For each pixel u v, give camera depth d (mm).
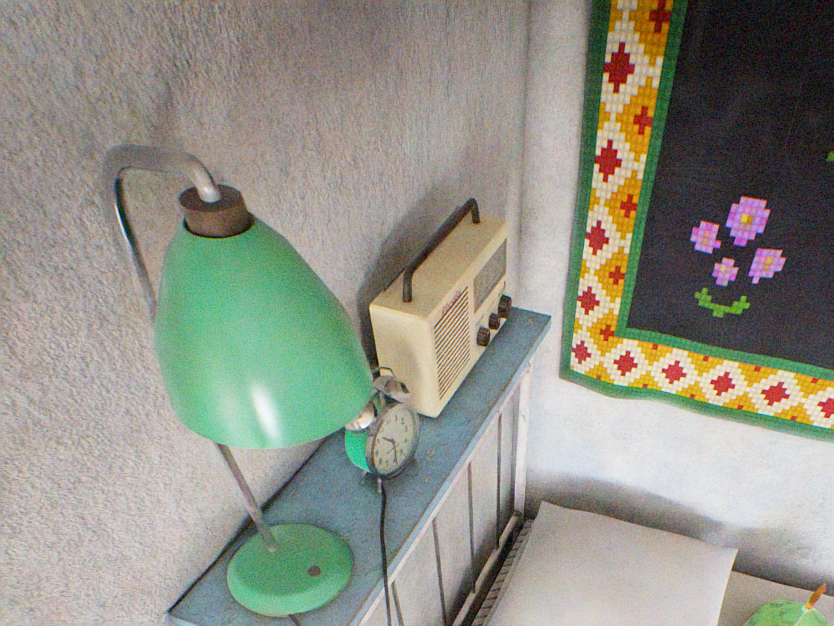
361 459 793
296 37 668
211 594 739
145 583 683
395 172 891
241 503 784
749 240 1239
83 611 623
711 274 1310
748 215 1211
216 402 438
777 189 1169
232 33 599
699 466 1680
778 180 1159
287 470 850
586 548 1612
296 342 430
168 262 414
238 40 606
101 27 496
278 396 437
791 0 1006
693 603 1536
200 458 699
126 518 634
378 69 800
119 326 569
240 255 404
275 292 416
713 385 1475
